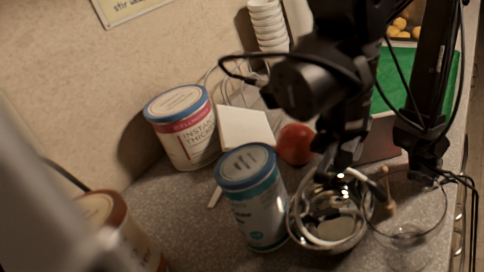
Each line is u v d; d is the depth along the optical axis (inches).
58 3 20.19
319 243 17.86
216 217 22.06
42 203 3.37
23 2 18.56
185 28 29.07
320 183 13.82
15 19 18.25
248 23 36.85
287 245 20.10
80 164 21.75
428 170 22.89
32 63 19.11
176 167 25.81
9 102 18.00
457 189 23.29
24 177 3.22
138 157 25.52
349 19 12.56
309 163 25.80
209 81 31.94
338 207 22.16
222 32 33.24
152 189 24.42
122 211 15.30
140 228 16.51
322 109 12.01
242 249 20.03
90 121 22.22
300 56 11.63
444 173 24.19
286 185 24.07
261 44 35.90
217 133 26.75
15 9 18.23
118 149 24.06
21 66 18.62
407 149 21.47
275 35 35.30
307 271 18.22
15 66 18.35
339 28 13.76
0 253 2.95
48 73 19.88
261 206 18.19
